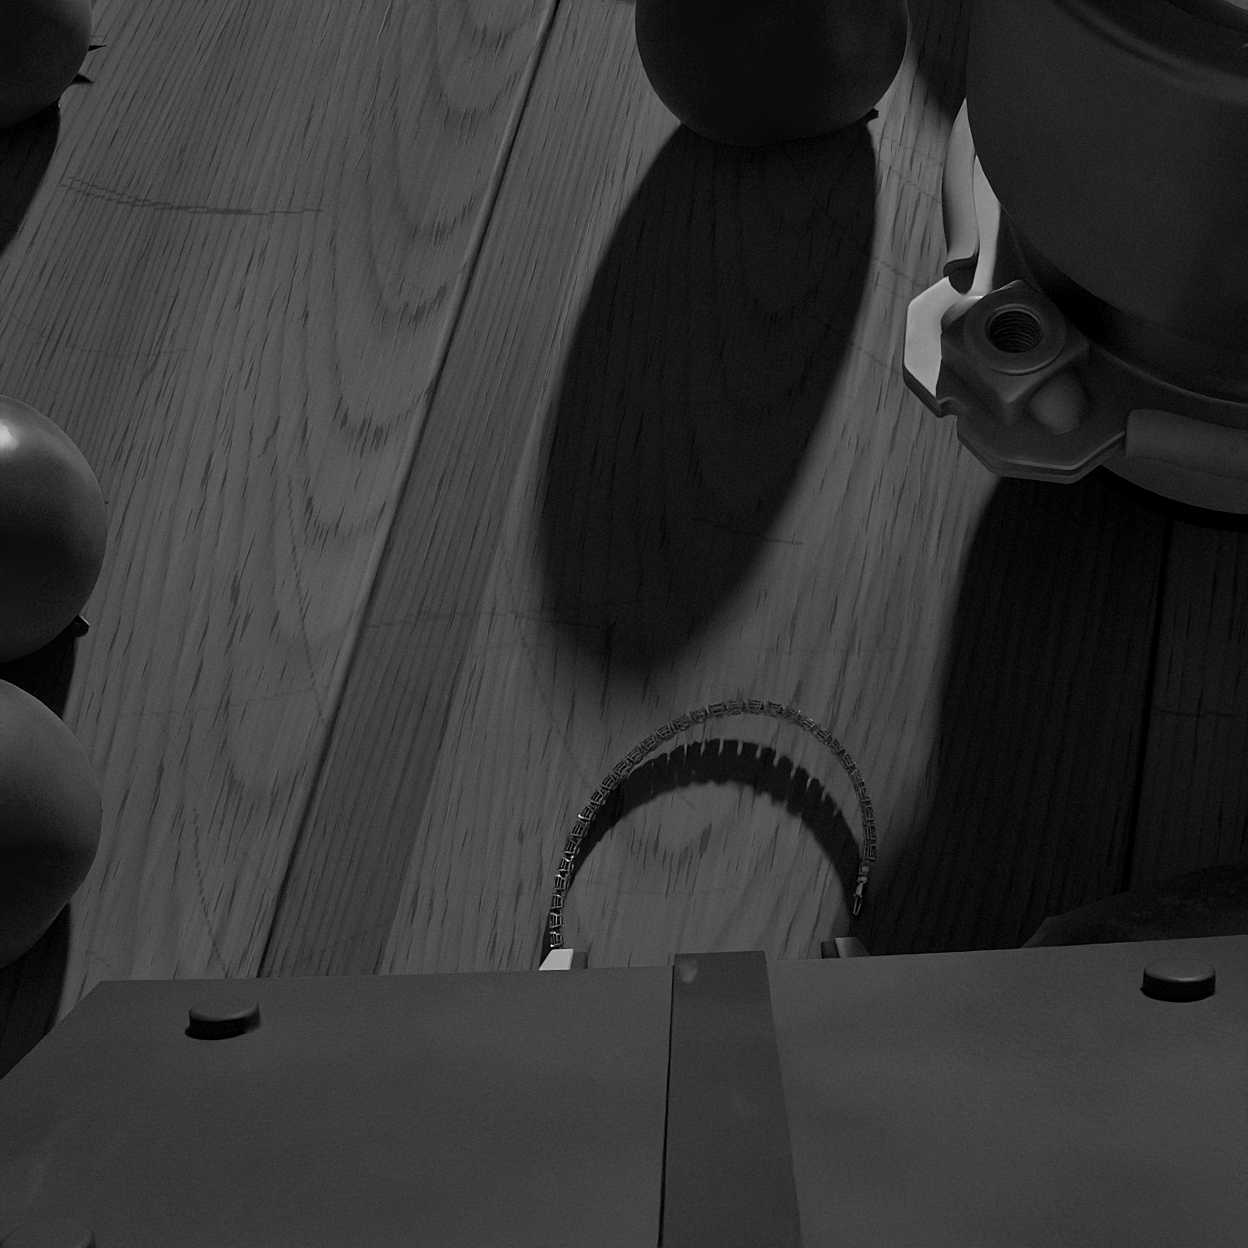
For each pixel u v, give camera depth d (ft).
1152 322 0.793
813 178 1.175
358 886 1.046
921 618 1.028
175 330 1.256
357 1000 0.491
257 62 1.352
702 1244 0.318
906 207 1.148
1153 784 0.954
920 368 0.901
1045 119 0.752
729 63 1.081
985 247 0.921
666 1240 0.321
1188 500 0.940
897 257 1.133
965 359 0.868
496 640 1.090
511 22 1.303
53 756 1.015
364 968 1.024
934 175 1.153
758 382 1.119
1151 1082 0.389
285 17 1.366
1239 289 0.743
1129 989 0.452
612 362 1.152
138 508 1.199
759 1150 0.360
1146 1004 0.440
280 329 1.232
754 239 1.166
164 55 1.383
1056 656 0.998
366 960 1.026
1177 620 0.988
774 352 1.126
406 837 1.051
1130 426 0.852
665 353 1.145
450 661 1.092
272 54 1.351
